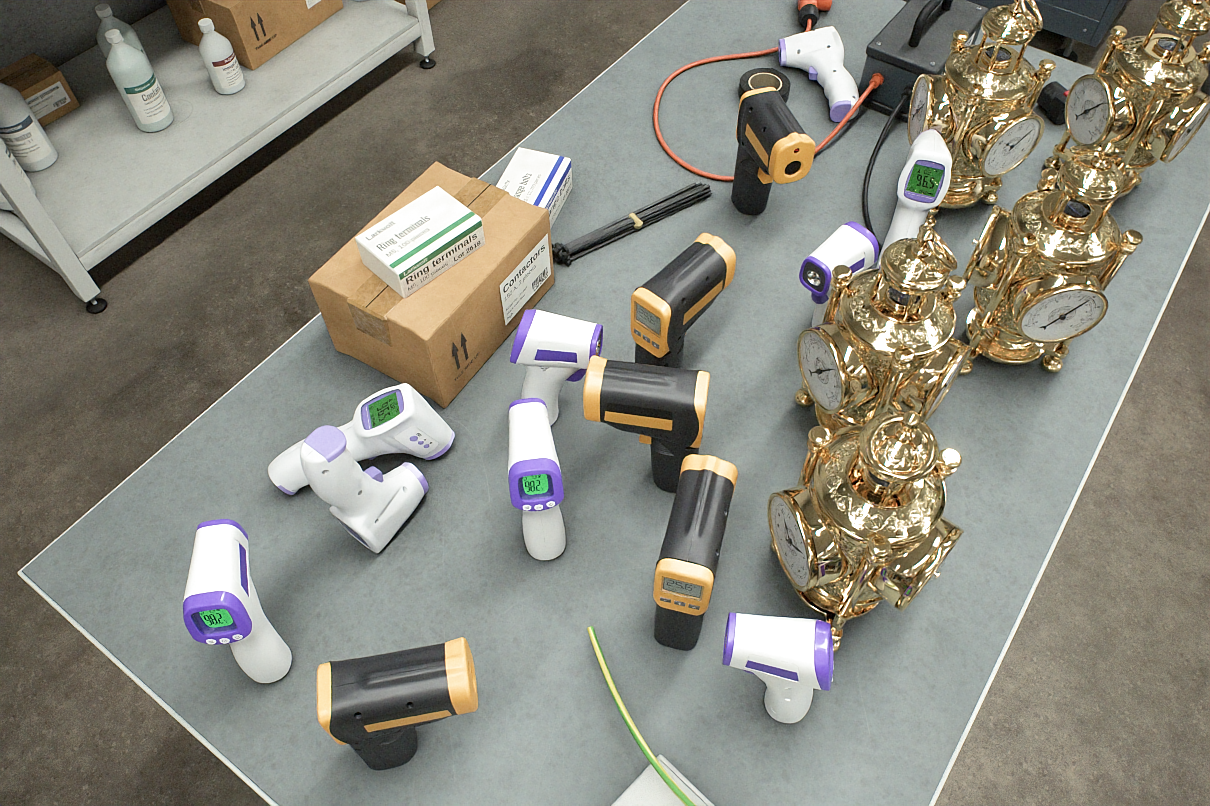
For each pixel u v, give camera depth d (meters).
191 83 2.219
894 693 0.735
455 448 0.872
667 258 1.018
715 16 1.296
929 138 0.920
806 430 0.884
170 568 0.800
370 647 0.758
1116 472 1.758
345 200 2.206
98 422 1.829
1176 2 0.888
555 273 1.005
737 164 1.020
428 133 2.352
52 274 2.066
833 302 0.776
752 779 0.697
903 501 0.620
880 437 0.591
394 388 0.816
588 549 0.810
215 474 0.856
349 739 0.621
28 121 1.952
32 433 1.813
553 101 2.429
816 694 0.735
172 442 0.877
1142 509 1.710
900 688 0.738
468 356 0.889
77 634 1.570
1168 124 0.937
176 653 0.755
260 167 2.277
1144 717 1.486
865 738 0.715
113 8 2.338
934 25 1.138
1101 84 0.946
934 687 0.738
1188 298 2.020
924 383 0.734
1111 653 1.549
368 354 0.903
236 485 0.849
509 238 0.883
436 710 0.601
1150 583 1.623
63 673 1.530
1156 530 1.685
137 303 2.014
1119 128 0.953
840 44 1.179
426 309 0.830
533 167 1.040
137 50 1.993
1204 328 1.969
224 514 0.831
